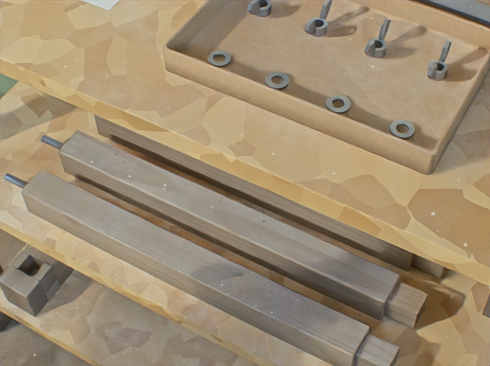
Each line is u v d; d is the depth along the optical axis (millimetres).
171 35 617
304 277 769
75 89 586
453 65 582
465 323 748
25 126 925
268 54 595
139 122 570
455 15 620
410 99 562
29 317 1047
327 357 721
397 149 521
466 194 514
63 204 810
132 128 580
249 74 583
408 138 540
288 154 540
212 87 577
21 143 909
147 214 841
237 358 1001
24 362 1117
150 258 769
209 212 797
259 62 590
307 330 713
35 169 884
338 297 762
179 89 581
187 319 764
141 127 573
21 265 1040
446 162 530
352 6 625
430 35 602
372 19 615
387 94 566
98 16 635
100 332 1030
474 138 542
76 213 802
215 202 804
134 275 796
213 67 562
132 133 871
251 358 749
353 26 611
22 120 931
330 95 567
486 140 541
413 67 582
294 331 719
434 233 497
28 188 824
